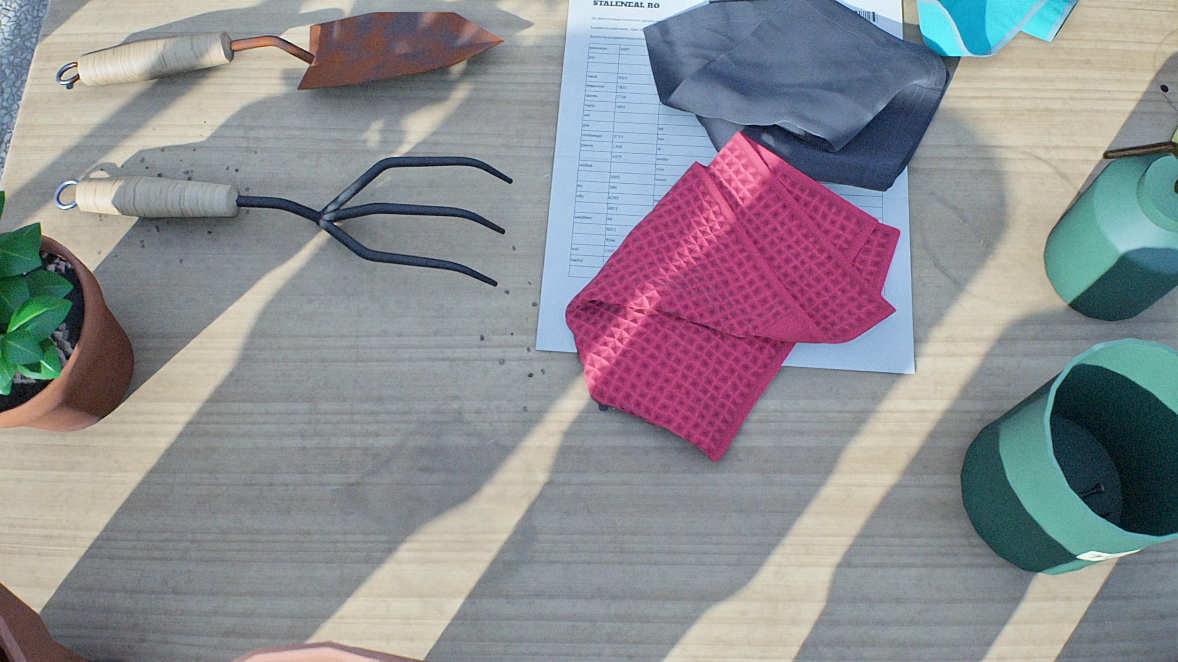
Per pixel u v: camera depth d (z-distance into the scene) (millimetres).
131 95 741
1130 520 600
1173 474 559
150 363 669
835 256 676
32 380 580
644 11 755
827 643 600
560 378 660
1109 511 618
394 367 665
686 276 658
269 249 696
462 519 629
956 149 712
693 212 681
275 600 615
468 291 682
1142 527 574
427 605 612
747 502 630
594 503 631
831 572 614
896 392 652
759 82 710
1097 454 631
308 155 720
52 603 616
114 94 742
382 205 668
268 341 673
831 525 624
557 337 667
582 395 655
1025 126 717
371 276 687
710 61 720
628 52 743
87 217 707
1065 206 695
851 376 656
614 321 654
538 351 666
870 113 692
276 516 632
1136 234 586
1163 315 667
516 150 719
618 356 642
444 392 658
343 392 659
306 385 662
